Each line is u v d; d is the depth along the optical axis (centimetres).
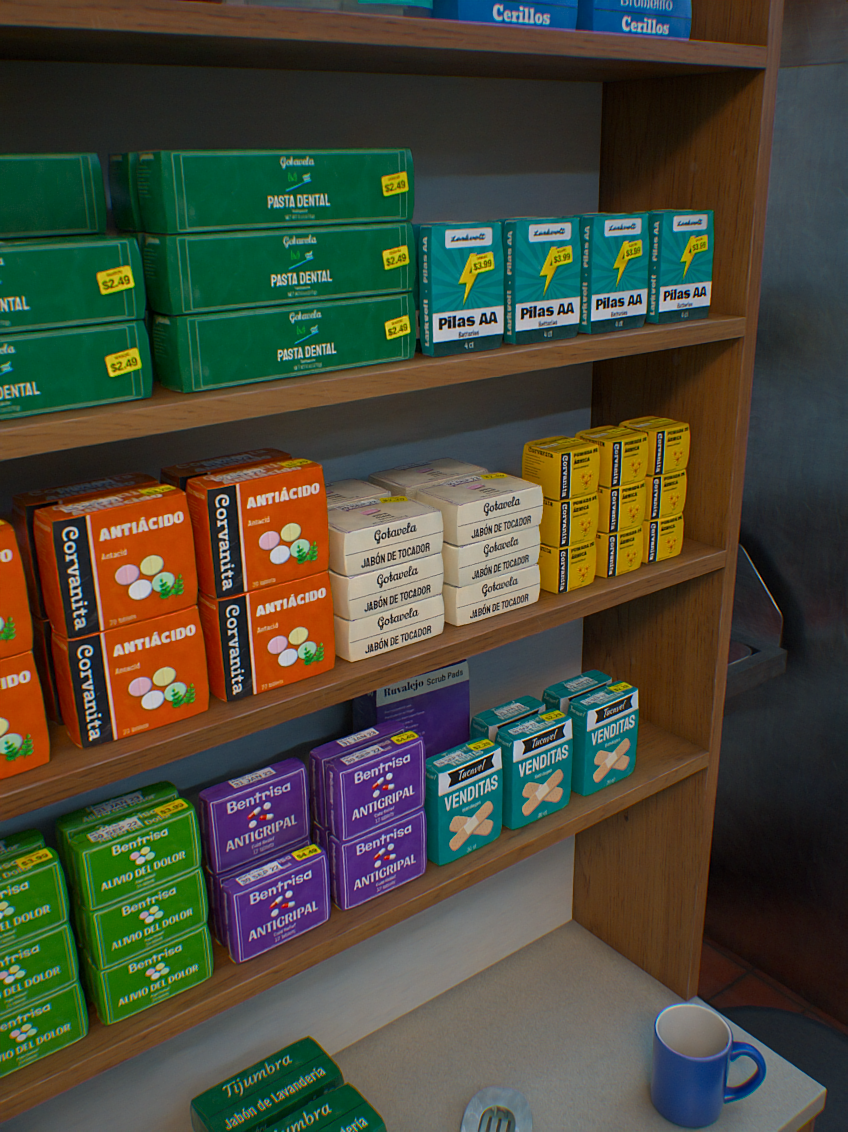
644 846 128.2
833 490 215.6
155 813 79.4
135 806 80.3
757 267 99.8
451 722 104.1
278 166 70.6
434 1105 114.8
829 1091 149.9
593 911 138.7
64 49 68.8
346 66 85.3
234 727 77.6
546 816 105.6
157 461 89.6
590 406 119.1
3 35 60.8
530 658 124.1
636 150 106.4
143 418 67.2
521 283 85.5
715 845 263.2
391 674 85.5
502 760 101.8
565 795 106.4
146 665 74.3
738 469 106.2
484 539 90.6
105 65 78.7
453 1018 126.5
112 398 68.0
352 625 84.6
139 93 80.7
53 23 58.0
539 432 115.4
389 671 85.3
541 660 125.4
